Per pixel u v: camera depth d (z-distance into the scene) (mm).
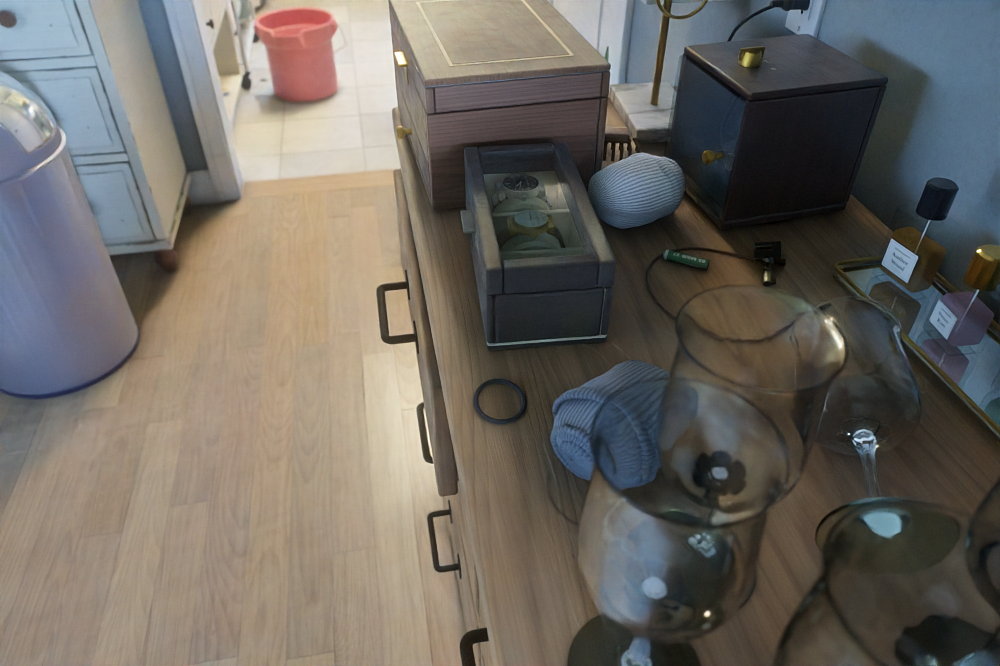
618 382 518
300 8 3216
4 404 1796
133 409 1784
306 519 1542
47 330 1713
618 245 766
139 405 1795
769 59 757
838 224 799
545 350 640
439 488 785
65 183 1640
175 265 2212
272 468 1646
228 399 1811
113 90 1844
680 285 713
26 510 1558
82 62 1792
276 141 2901
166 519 1542
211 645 1334
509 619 450
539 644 438
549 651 434
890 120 814
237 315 2063
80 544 1495
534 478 533
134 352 1943
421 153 832
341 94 3259
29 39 1736
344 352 1945
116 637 1345
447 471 769
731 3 1123
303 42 3015
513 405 589
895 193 819
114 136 1912
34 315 1680
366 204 2530
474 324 667
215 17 2759
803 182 771
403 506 1568
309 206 2519
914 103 775
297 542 1499
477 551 489
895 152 812
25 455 1673
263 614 1380
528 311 615
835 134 744
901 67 788
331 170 2717
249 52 3358
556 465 542
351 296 2132
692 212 817
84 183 1970
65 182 1639
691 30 1267
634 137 906
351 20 4041
